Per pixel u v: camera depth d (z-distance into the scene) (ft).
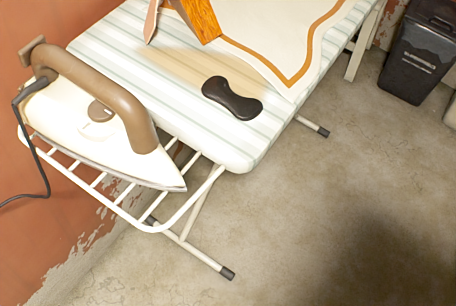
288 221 4.826
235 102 2.026
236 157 1.886
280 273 4.490
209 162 5.155
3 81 2.033
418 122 5.807
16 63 2.047
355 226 4.862
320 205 4.971
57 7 2.087
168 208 4.784
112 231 4.341
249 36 2.306
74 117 1.739
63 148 1.875
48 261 3.444
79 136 1.764
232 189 4.985
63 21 2.180
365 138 5.564
